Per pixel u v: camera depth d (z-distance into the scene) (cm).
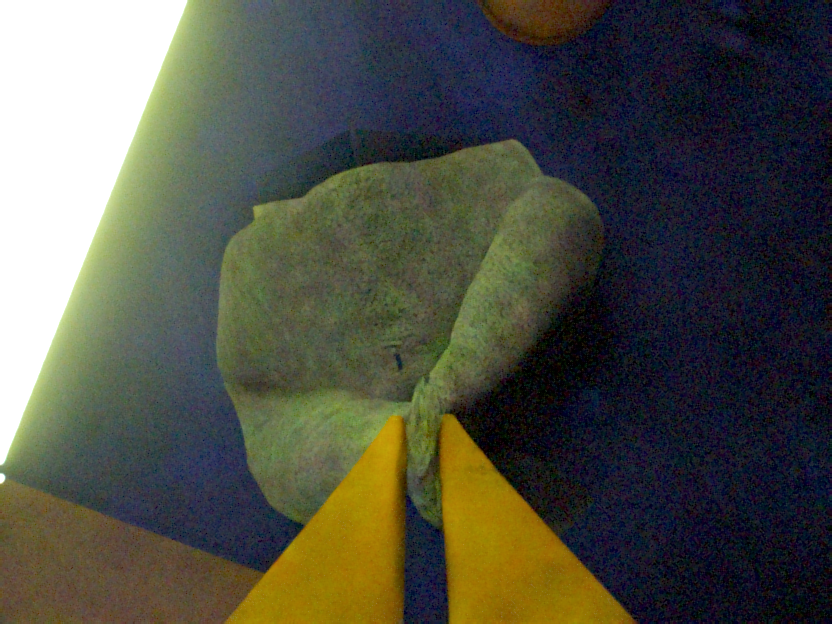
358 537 10.4
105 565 46.7
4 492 46.6
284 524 47.1
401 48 48.0
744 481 48.2
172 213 47.3
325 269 23.4
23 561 46.5
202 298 47.2
